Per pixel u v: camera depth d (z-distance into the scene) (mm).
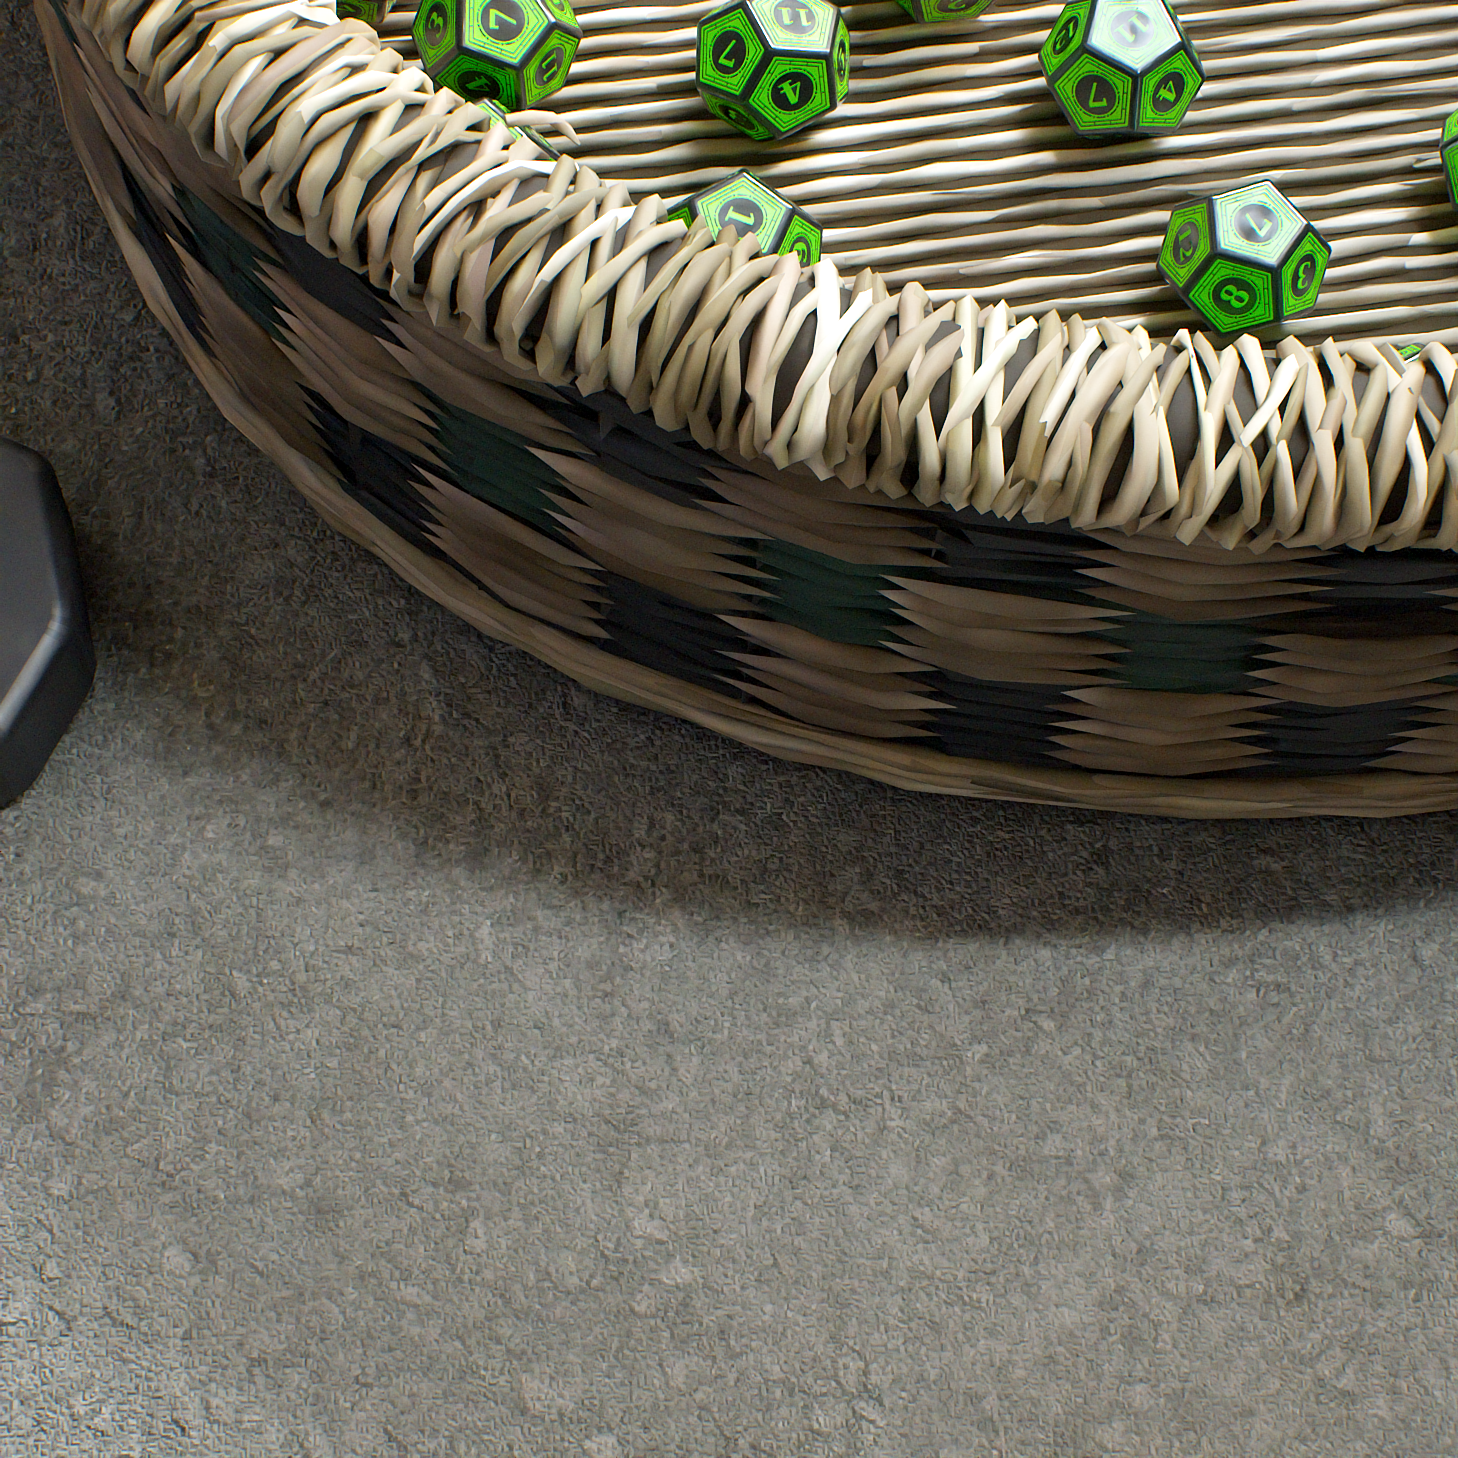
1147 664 417
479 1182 448
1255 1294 448
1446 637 408
